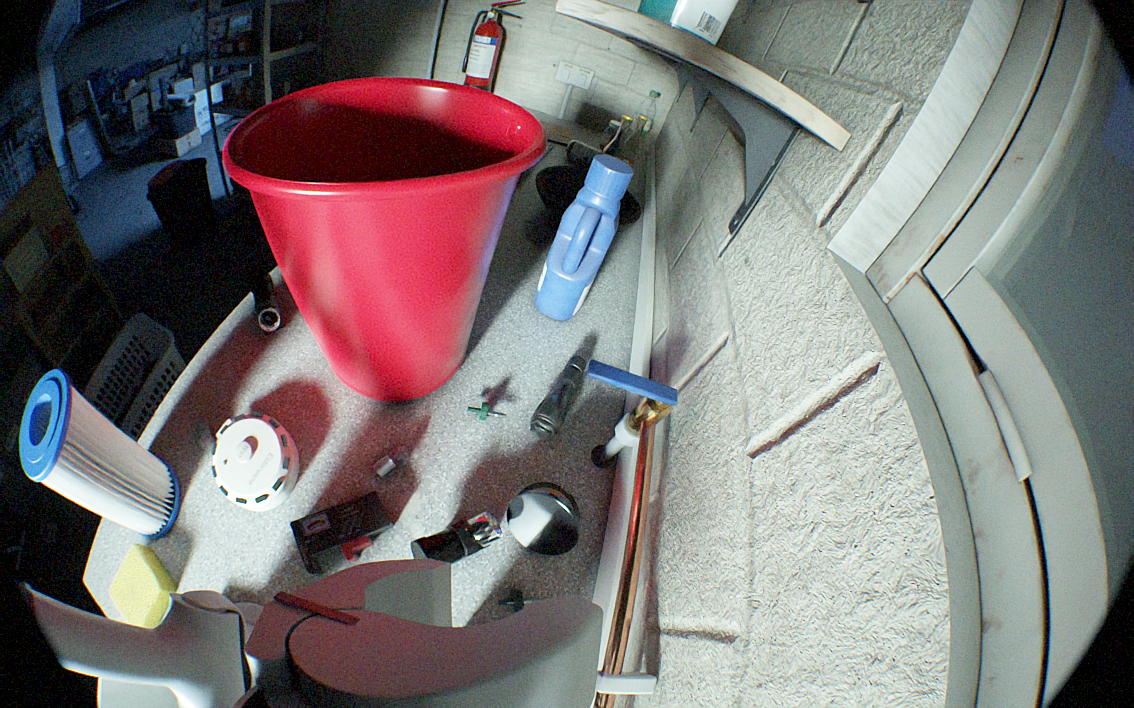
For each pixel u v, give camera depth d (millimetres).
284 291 427
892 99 139
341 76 1286
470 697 50
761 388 232
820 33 233
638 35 182
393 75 1283
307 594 70
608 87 1220
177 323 1004
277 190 137
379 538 284
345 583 86
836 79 207
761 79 181
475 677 55
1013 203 75
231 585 173
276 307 371
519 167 215
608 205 448
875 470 112
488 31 1016
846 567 100
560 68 1187
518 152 303
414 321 279
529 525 315
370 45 1168
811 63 252
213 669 62
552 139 1100
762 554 157
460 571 291
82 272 455
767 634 117
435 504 330
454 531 285
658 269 643
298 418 329
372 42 1156
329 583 82
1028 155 57
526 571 311
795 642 98
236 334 353
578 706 79
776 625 116
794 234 246
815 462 154
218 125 2203
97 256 829
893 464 103
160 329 748
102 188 1066
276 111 207
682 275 498
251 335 363
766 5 405
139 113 1600
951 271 125
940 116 109
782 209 274
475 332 499
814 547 125
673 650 173
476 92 321
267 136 206
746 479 206
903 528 83
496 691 56
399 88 307
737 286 322
